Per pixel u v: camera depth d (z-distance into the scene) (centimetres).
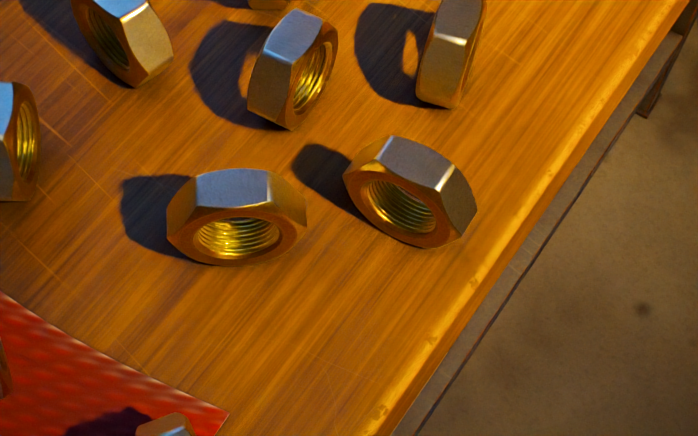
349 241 37.2
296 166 38.6
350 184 35.9
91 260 36.4
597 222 140.4
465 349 111.9
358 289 36.3
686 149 146.8
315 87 39.4
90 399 33.9
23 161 37.4
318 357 35.0
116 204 37.5
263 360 34.9
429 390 109.5
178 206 34.3
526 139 39.6
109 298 35.7
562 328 132.7
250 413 34.0
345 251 37.0
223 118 39.5
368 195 36.4
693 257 138.5
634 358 131.1
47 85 39.9
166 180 38.1
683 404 128.5
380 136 39.4
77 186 37.8
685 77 152.9
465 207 35.1
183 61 40.7
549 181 39.0
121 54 39.9
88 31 39.5
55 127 39.0
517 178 38.8
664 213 141.5
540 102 40.5
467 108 40.2
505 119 40.0
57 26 41.3
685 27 133.0
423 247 36.9
